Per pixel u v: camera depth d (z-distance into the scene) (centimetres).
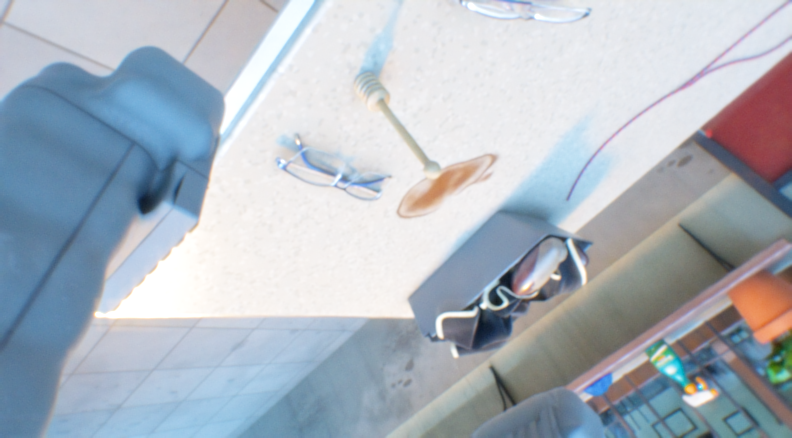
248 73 32.8
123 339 168.7
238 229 42.7
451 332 67.3
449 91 42.3
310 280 55.2
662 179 189.0
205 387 227.0
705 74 63.1
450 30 37.1
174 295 45.4
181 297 46.2
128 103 9.6
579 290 198.8
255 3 102.4
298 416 274.3
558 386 195.7
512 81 45.5
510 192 62.6
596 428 17.0
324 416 263.2
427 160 31.5
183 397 223.9
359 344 259.5
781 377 147.6
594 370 160.8
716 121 175.9
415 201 53.1
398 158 46.0
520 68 44.6
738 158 169.5
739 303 149.5
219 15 100.7
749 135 169.0
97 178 8.4
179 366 200.9
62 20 88.0
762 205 168.7
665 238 184.3
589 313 194.7
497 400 209.2
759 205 169.2
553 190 68.6
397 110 41.0
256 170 38.4
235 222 41.8
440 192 54.2
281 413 282.5
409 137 32.8
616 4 44.3
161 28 97.2
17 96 8.5
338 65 34.6
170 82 10.3
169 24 97.3
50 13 86.3
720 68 63.8
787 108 164.2
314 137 38.7
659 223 186.4
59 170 7.9
